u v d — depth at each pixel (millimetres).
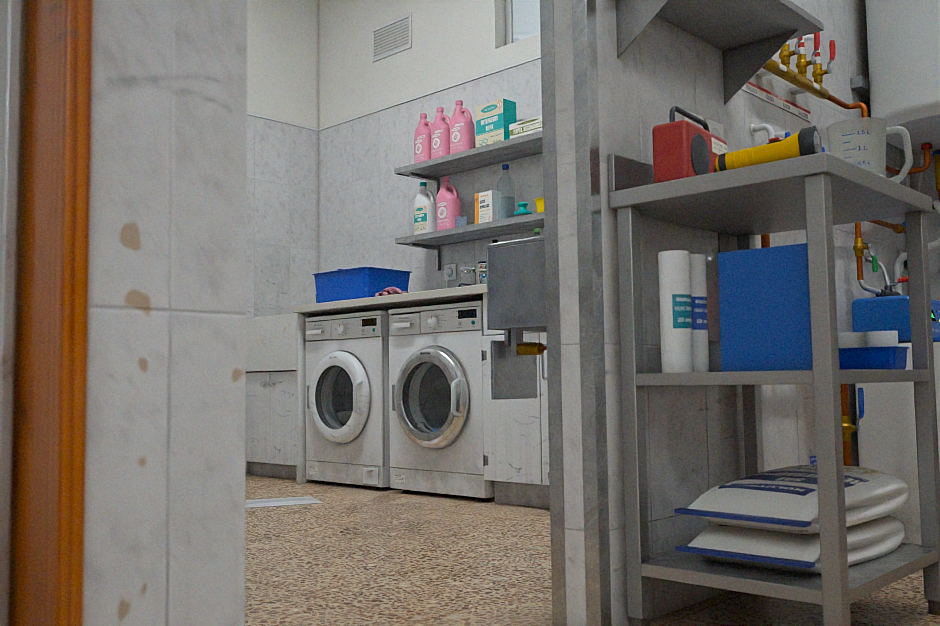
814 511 1667
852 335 1980
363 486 4445
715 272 2207
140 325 867
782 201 1838
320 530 3133
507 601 2087
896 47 2783
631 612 1818
